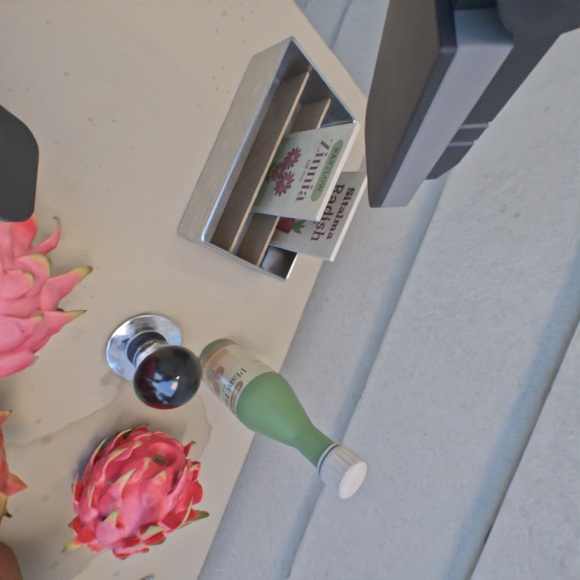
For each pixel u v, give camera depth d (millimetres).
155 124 255
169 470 269
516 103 323
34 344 179
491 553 249
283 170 286
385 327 367
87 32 215
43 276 181
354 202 261
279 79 305
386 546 306
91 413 285
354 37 531
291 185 271
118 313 276
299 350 443
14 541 273
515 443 261
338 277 428
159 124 257
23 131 67
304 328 446
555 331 261
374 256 399
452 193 345
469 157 342
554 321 263
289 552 380
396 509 308
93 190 241
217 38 267
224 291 337
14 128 65
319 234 277
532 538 236
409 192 56
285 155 291
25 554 282
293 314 412
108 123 236
